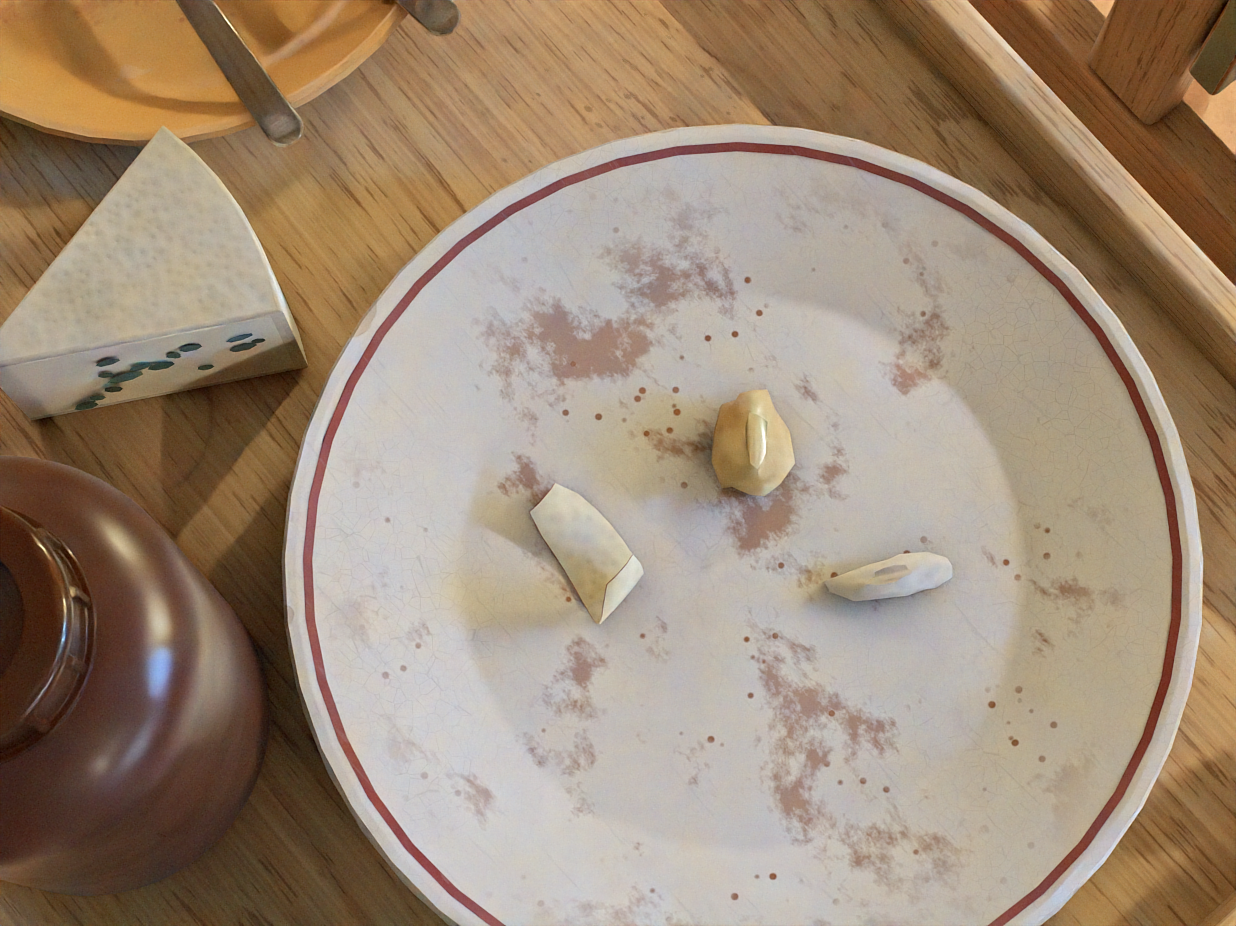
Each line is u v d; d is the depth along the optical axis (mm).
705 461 712
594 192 716
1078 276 708
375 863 715
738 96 768
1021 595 703
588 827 687
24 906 712
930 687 698
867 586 696
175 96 758
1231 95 1557
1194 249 728
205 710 600
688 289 722
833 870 683
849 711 696
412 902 713
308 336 750
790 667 699
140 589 576
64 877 624
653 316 721
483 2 775
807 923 676
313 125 765
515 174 762
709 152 718
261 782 720
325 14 766
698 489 710
